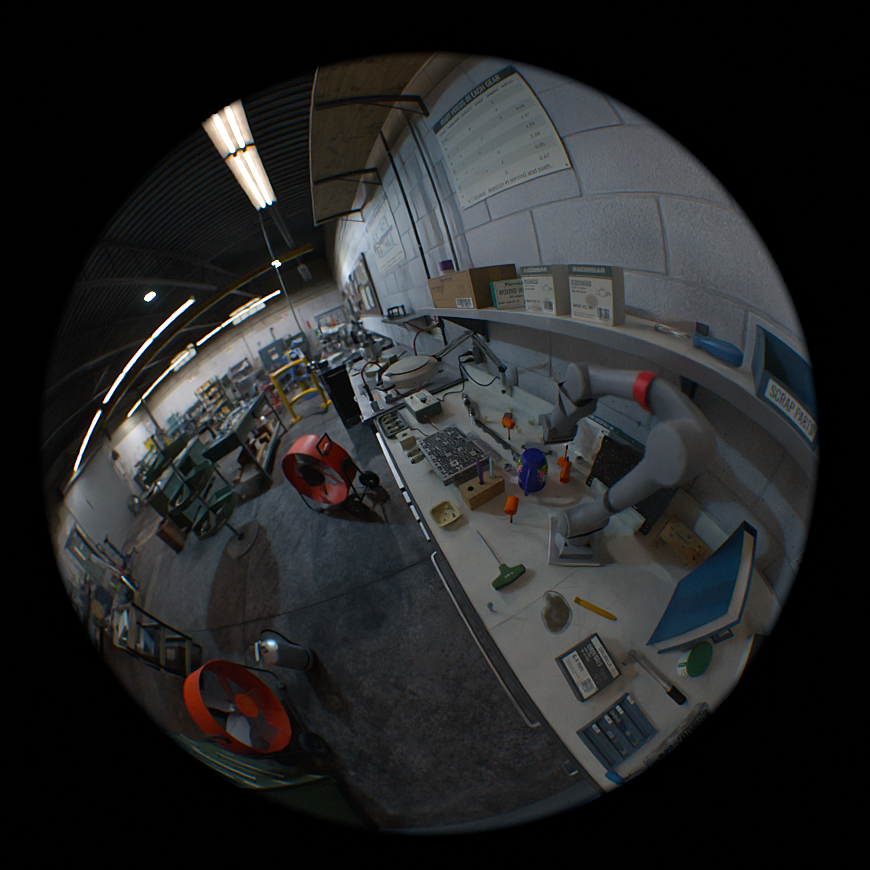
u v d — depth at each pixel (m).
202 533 1.553
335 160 0.625
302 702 0.745
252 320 6.875
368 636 1.154
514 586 0.486
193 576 1.667
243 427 2.549
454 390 1.350
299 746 0.425
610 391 0.268
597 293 0.300
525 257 0.583
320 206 1.193
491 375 1.162
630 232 0.244
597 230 0.316
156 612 1.110
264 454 2.942
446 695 0.786
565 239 0.416
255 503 2.523
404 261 1.407
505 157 0.325
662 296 0.275
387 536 1.763
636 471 0.225
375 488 2.226
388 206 1.097
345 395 3.156
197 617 1.215
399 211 1.042
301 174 1.528
